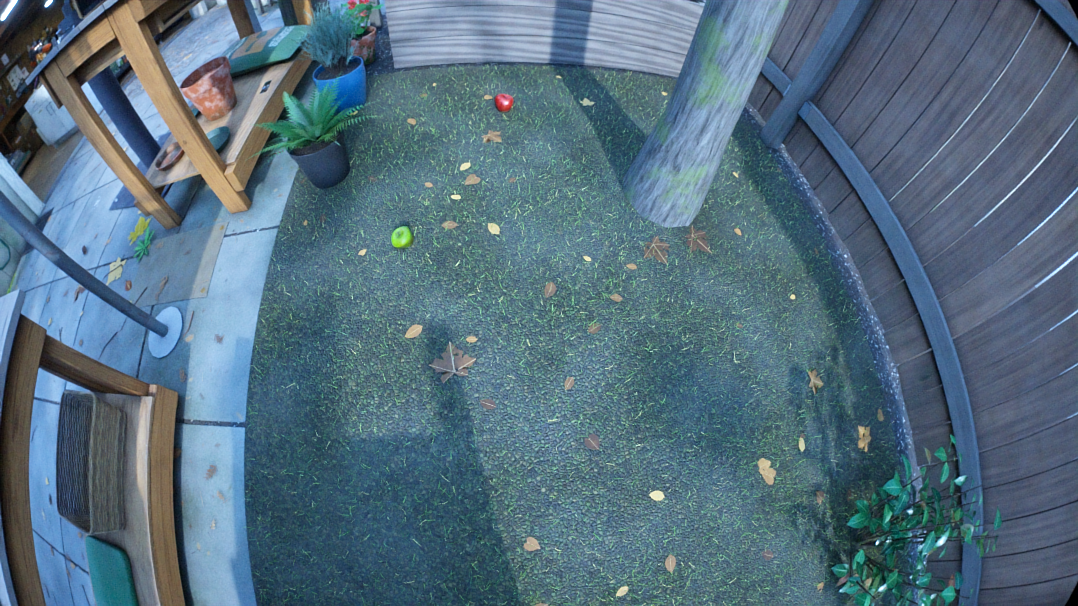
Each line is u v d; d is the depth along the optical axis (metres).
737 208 1.169
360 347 0.807
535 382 0.824
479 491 0.701
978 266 0.516
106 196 0.972
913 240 0.787
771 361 0.900
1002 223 0.396
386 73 1.381
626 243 1.013
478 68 1.431
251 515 0.594
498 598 0.594
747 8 0.492
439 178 1.084
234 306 0.826
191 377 0.715
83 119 0.391
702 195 0.990
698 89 0.713
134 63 0.383
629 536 0.676
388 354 0.819
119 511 0.381
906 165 0.755
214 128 0.897
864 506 0.611
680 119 0.813
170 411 0.607
